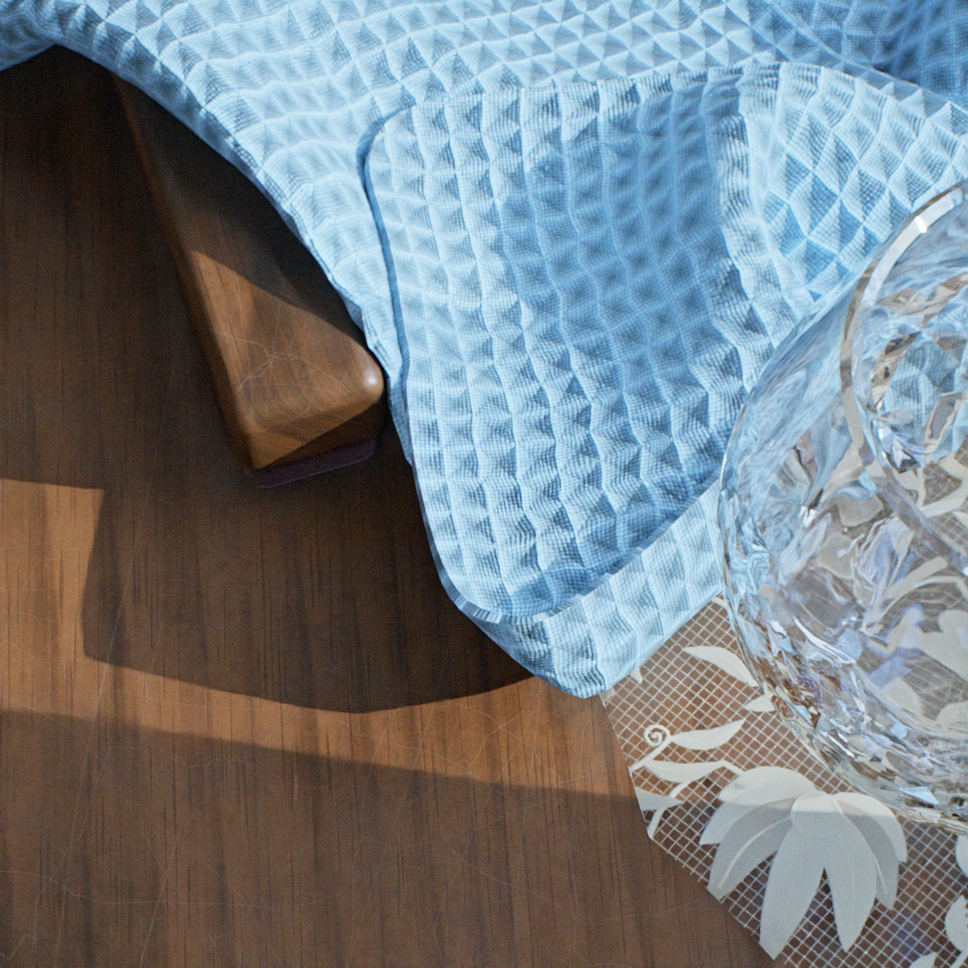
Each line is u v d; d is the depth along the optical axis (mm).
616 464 411
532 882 413
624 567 394
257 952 410
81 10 430
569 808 418
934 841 413
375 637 433
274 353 417
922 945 406
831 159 434
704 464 407
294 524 442
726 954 407
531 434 419
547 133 446
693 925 409
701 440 408
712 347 414
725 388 411
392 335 420
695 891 412
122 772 424
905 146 439
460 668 430
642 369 420
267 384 415
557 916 411
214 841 418
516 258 440
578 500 408
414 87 449
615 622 397
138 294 463
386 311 422
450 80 450
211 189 431
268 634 434
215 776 423
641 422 414
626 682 427
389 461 447
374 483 445
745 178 418
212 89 419
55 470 449
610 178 440
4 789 424
